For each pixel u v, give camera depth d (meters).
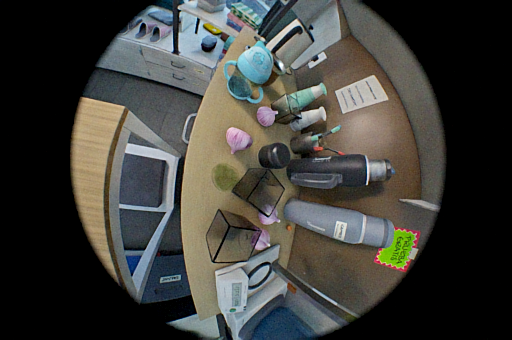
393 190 0.135
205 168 0.180
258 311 0.149
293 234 0.365
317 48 0.375
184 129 0.230
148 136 0.200
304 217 0.248
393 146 0.147
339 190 0.267
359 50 0.189
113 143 0.081
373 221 0.123
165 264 0.409
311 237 0.300
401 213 0.104
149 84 0.551
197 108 0.899
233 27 0.328
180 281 0.332
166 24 0.269
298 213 0.268
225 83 0.214
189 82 0.659
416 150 0.094
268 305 0.171
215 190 0.189
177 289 0.269
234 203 0.213
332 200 0.279
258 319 0.124
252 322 0.114
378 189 0.170
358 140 0.236
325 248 0.244
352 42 0.202
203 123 0.181
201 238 0.155
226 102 0.216
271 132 0.309
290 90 0.434
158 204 0.478
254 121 0.268
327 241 0.248
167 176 0.603
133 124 0.125
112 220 0.071
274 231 0.289
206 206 0.173
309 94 0.319
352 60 0.224
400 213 0.107
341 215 0.180
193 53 0.463
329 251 0.229
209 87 0.188
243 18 0.279
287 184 0.344
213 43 0.497
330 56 0.305
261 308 0.159
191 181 0.161
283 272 0.211
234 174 0.219
